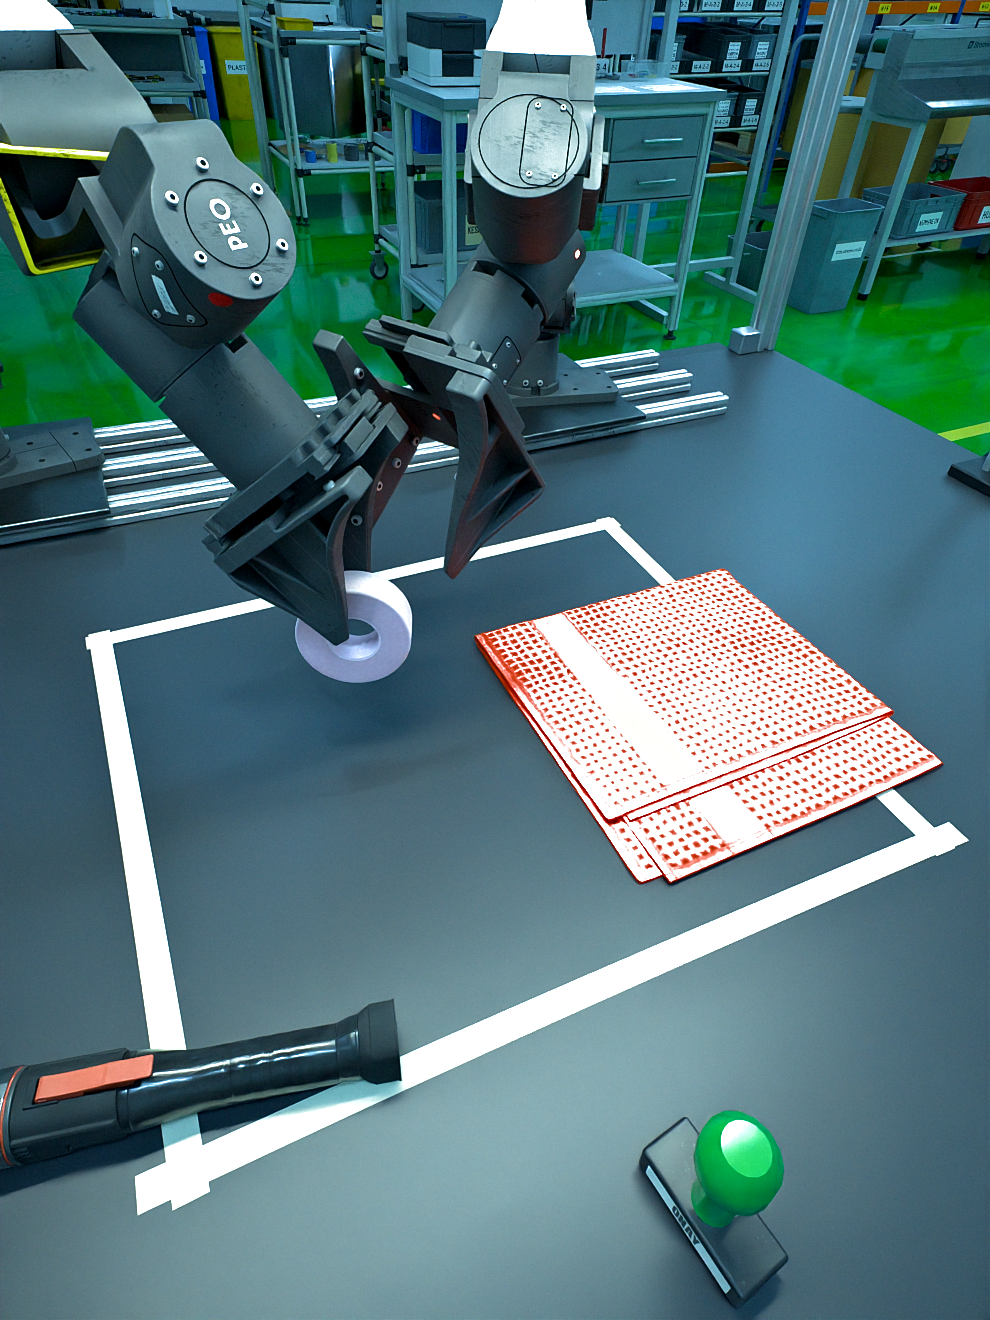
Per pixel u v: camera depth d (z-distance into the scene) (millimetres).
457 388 401
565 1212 337
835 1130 364
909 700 580
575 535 735
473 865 461
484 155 386
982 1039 398
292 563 434
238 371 381
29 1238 326
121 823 476
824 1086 378
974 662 615
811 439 902
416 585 667
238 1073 346
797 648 606
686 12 5091
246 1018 392
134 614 625
